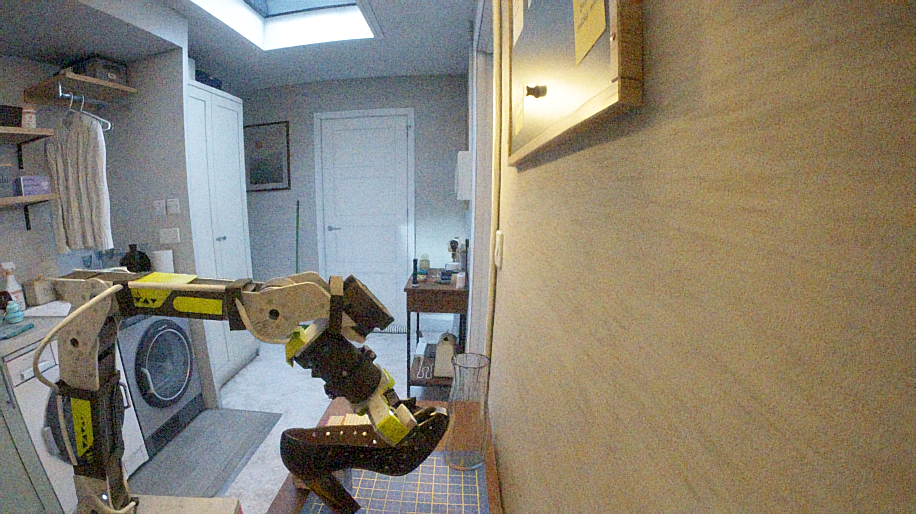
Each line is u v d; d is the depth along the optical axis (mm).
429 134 3355
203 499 702
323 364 461
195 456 2018
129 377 1801
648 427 211
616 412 259
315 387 2844
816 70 78
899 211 60
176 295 398
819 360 92
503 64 832
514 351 725
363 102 3316
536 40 429
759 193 117
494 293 1061
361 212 3685
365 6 1834
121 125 1936
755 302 124
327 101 3344
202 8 1628
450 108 3252
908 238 58
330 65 2864
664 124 184
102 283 376
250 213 3795
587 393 323
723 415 142
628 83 202
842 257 81
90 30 1306
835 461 81
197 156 2272
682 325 179
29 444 1193
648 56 189
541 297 515
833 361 86
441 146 3380
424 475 706
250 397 2687
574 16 275
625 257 251
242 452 2078
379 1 1801
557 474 394
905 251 60
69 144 1552
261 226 3829
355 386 475
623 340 254
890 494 61
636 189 228
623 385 251
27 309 1553
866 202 70
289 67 2834
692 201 166
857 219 74
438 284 2340
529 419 559
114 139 1970
